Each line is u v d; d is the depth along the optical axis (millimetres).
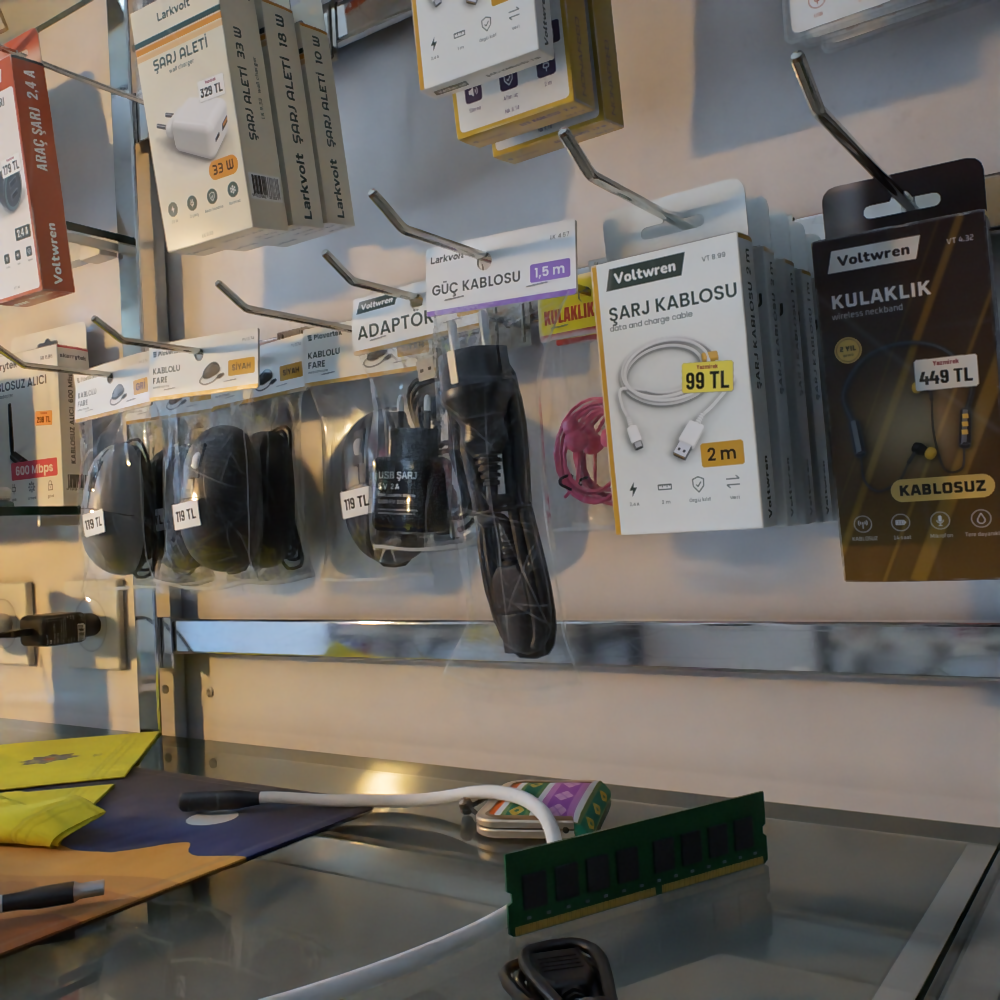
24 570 1014
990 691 509
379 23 713
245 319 825
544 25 484
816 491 486
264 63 647
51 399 903
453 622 677
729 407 423
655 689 615
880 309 420
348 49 758
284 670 801
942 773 522
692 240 443
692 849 419
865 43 543
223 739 843
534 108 515
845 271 425
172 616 862
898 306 416
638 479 451
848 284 425
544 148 564
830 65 553
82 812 529
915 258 411
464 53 500
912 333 415
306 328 753
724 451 425
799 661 542
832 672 533
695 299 429
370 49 746
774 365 441
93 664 933
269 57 645
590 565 641
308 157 669
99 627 923
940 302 409
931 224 407
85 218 952
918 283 412
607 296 454
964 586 516
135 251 860
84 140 952
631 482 453
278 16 654
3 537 1036
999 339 421
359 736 755
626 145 625
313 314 781
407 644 700
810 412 485
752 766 580
